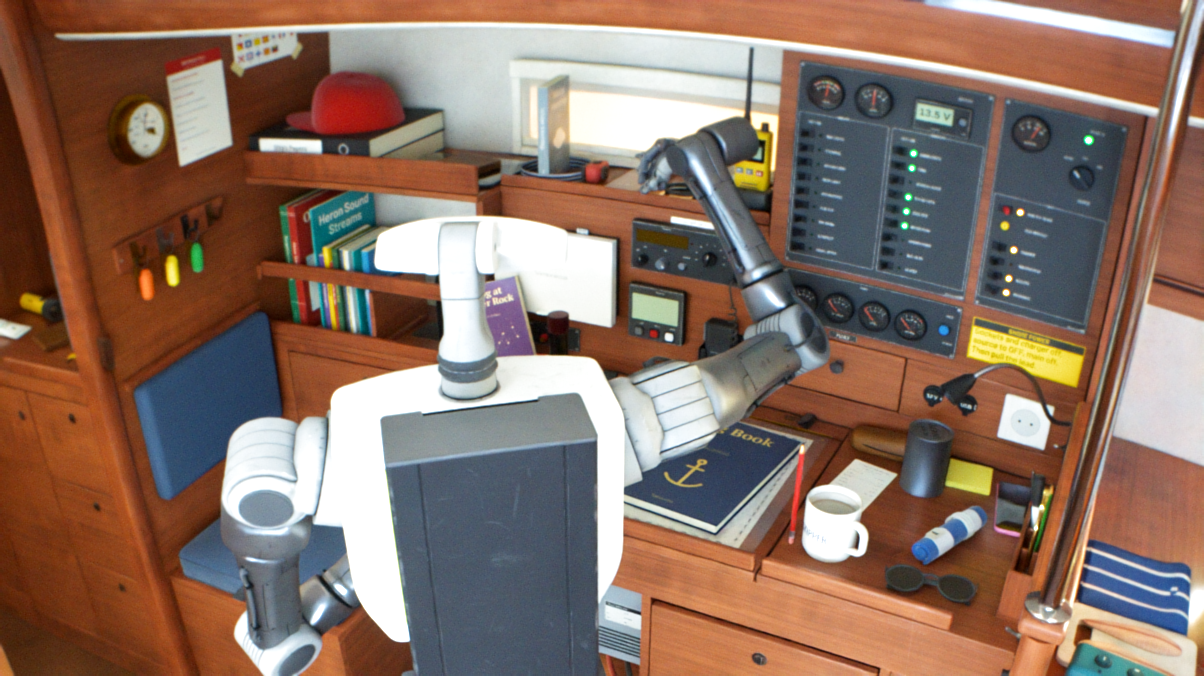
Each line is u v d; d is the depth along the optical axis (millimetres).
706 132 1522
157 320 1935
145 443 2011
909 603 1509
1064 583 1108
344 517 1153
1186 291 1415
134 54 1616
